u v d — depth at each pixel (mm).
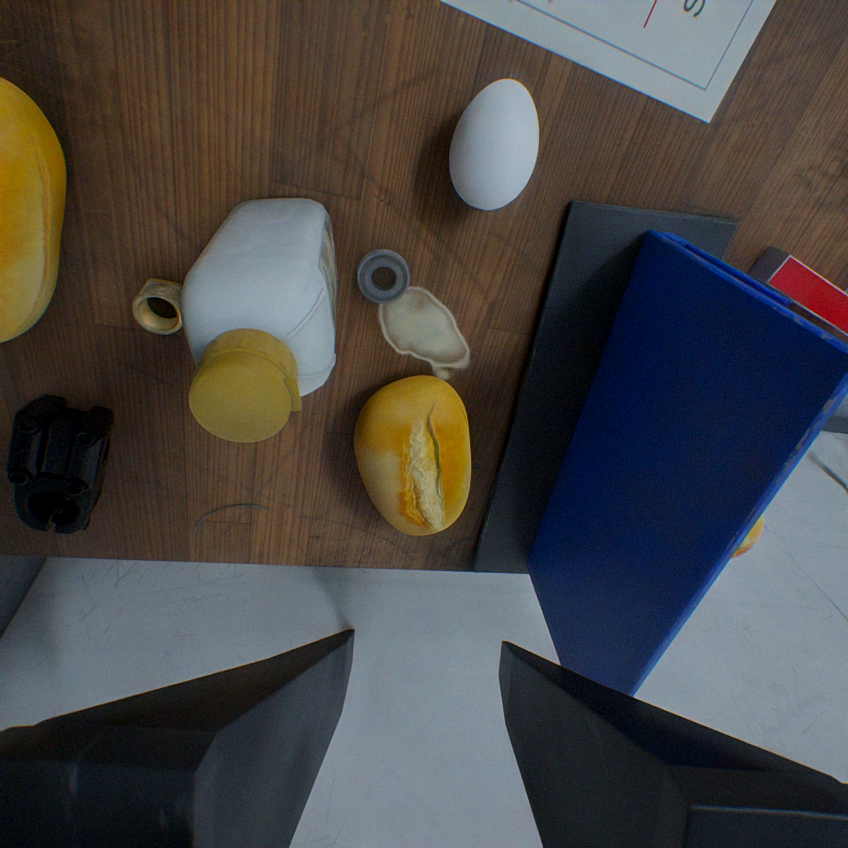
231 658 615
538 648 727
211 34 229
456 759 583
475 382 360
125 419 336
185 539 407
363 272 294
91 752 59
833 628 904
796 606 928
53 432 304
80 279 282
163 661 593
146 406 333
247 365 151
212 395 153
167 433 347
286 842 93
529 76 256
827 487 1326
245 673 89
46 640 582
